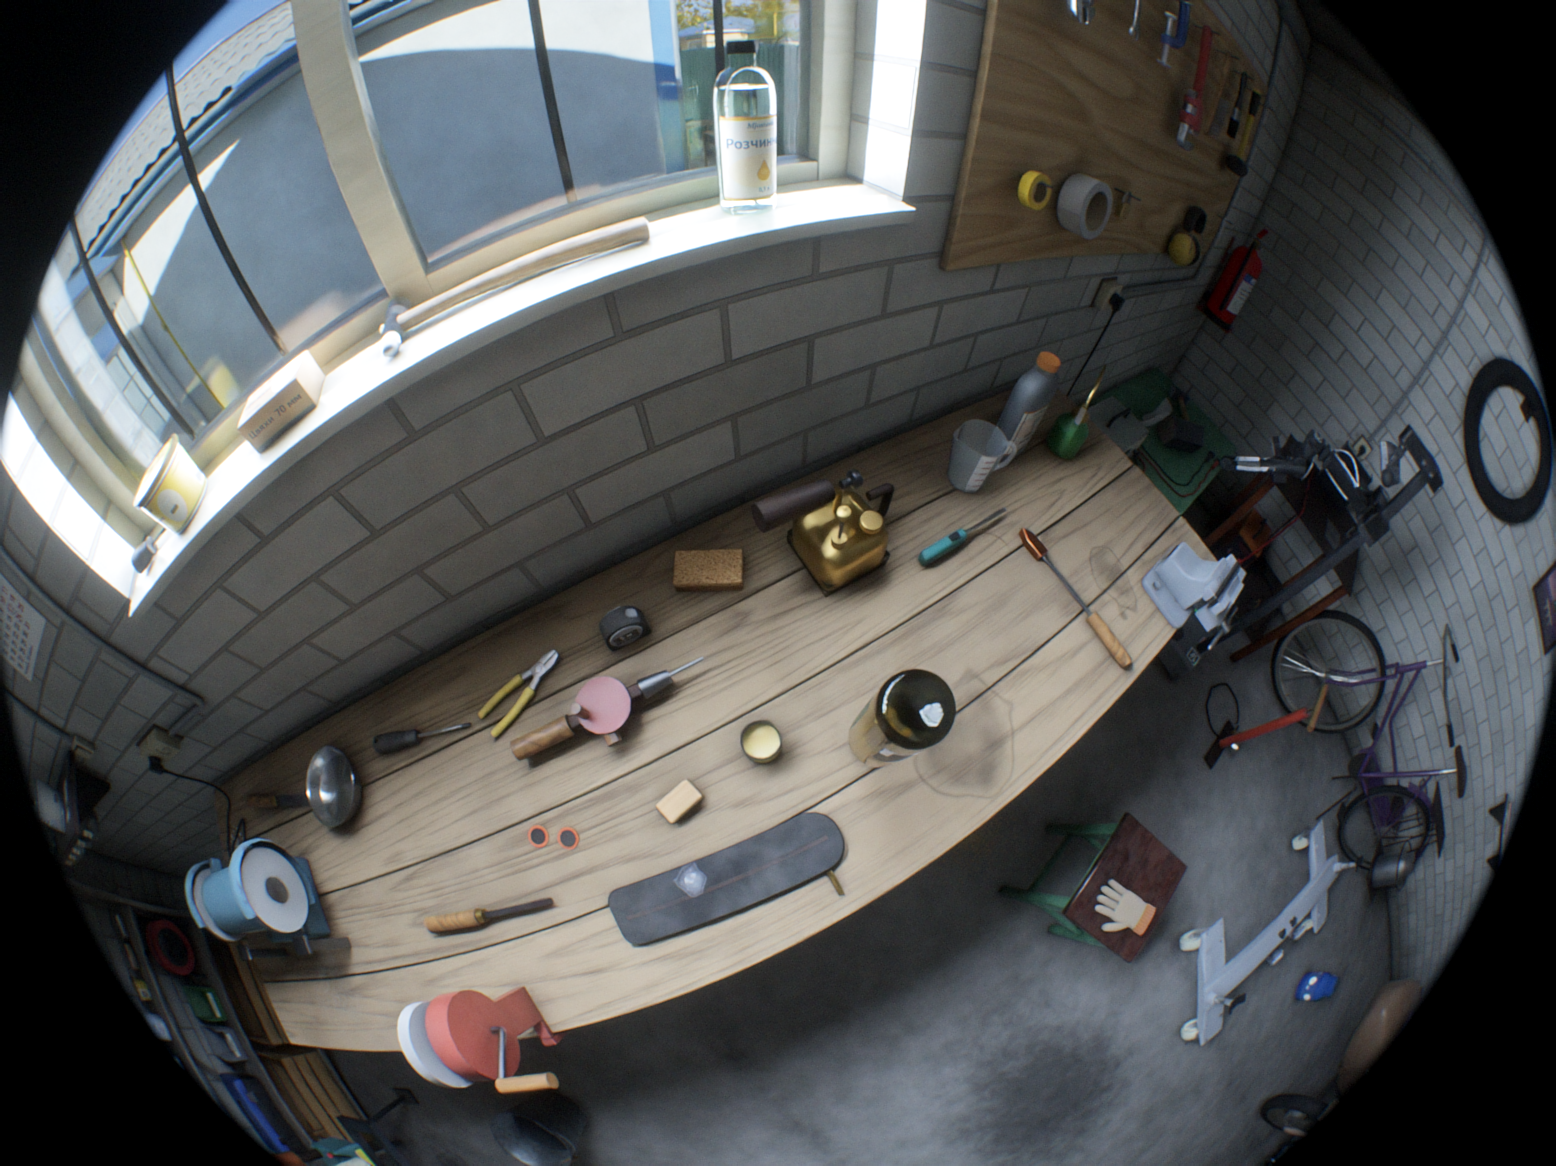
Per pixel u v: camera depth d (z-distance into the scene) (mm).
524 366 448
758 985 1075
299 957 356
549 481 596
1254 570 1566
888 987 1059
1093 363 1210
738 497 861
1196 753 1354
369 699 653
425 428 426
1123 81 358
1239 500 1649
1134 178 572
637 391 562
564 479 609
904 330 716
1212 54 262
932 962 1094
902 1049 931
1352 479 658
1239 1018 637
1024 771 617
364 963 401
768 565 793
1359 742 1106
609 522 728
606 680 649
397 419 395
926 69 334
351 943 415
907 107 386
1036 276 747
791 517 631
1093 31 271
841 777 626
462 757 620
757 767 634
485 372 424
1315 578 845
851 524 713
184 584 283
